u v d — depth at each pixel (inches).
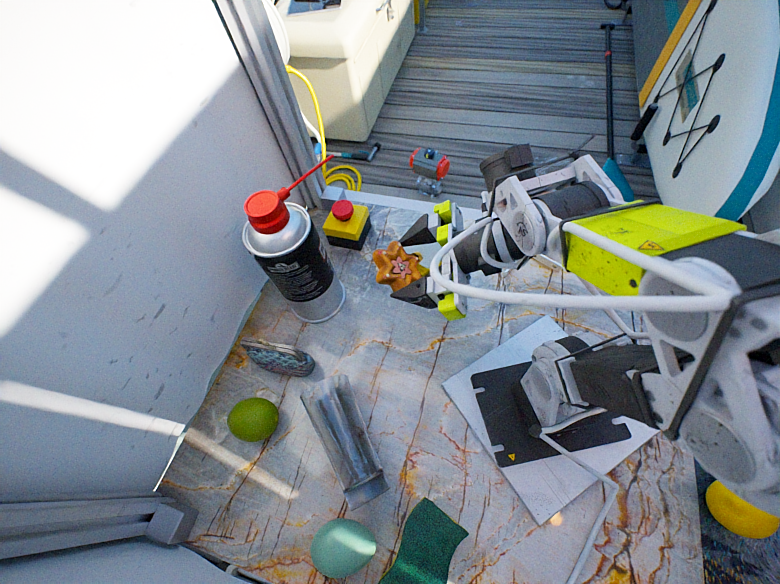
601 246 8.17
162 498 18.51
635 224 9.11
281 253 17.04
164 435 19.71
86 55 12.25
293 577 16.95
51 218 12.39
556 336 20.98
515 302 7.51
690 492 16.96
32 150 11.65
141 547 16.62
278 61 19.50
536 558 16.34
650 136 63.26
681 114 53.26
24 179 11.55
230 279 22.30
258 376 22.21
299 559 17.28
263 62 18.70
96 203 13.88
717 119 43.15
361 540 15.86
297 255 17.58
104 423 16.07
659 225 8.75
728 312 5.70
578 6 102.22
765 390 6.23
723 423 6.67
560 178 12.95
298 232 17.37
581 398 12.42
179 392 19.77
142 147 14.88
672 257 7.60
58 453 14.24
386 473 18.75
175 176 16.67
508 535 16.88
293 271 18.36
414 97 88.68
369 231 27.13
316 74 68.62
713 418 6.84
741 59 41.82
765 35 39.54
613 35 93.00
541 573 16.06
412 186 73.40
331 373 21.81
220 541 18.00
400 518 17.68
